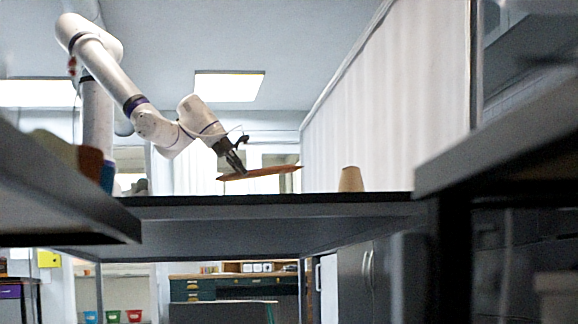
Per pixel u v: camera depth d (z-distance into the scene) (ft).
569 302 1.739
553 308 1.821
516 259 5.011
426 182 1.893
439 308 1.906
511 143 1.361
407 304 2.037
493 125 1.442
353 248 9.571
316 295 12.671
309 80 14.891
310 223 5.402
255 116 17.257
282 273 15.167
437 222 1.887
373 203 4.132
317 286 12.273
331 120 8.294
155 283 14.425
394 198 4.105
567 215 4.340
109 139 6.717
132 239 2.953
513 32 6.417
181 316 5.793
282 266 17.338
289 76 14.570
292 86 15.299
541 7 1.870
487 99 8.469
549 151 1.310
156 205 4.014
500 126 1.408
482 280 1.051
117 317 22.656
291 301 17.520
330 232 6.355
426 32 4.927
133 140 16.959
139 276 22.980
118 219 2.582
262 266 16.833
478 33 4.090
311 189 9.818
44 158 1.554
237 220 5.004
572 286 1.708
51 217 2.561
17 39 12.024
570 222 4.310
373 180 6.431
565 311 1.760
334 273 11.303
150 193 4.383
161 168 17.102
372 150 6.424
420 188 1.947
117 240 3.217
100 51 5.970
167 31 11.852
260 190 17.617
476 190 1.953
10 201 2.096
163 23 11.494
